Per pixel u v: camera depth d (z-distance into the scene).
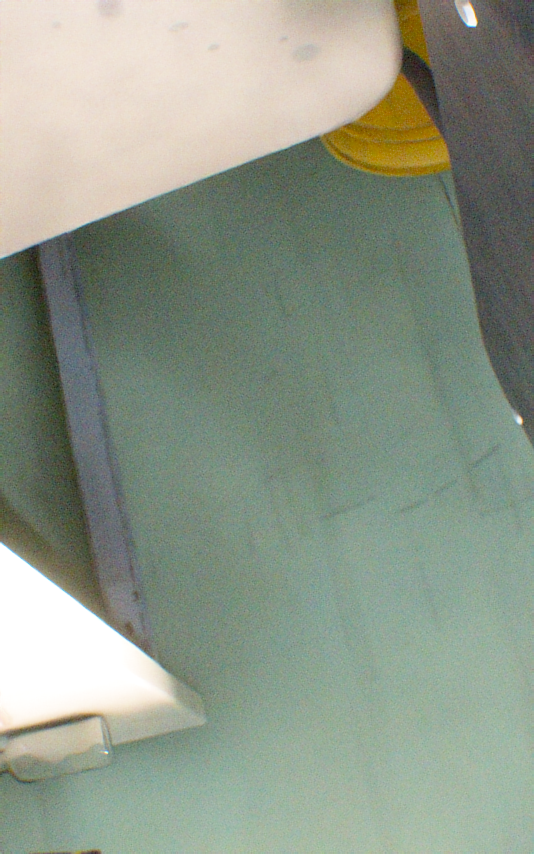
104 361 1.147
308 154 1.215
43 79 0.582
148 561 1.064
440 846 0.940
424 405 1.093
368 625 1.020
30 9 0.531
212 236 1.188
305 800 0.968
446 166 1.121
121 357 1.147
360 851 0.946
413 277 1.146
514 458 1.063
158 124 0.643
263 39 0.594
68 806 0.986
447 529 1.045
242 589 1.045
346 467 1.078
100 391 1.054
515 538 1.035
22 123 0.612
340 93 0.655
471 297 1.131
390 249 1.160
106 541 0.984
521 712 0.976
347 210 1.183
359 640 1.016
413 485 1.064
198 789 0.981
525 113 0.273
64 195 0.686
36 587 0.497
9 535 1.088
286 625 1.028
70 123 0.622
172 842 0.965
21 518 1.094
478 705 0.982
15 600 0.457
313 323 1.138
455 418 1.085
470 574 1.027
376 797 0.962
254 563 1.053
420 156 1.120
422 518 1.052
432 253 1.154
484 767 0.961
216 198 1.206
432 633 1.011
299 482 1.078
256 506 1.073
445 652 1.003
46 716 0.743
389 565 1.038
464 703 0.984
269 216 1.190
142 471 1.099
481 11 0.263
